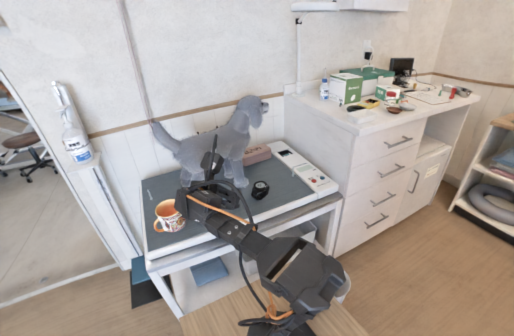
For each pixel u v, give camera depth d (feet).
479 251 4.220
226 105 3.764
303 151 4.075
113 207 3.459
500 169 4.165
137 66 2.935
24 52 2.351
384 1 3.532
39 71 2.473
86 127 2.979
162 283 2.518
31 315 3.605
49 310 3.657
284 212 3.016
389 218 4.457
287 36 3.648
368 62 4.299
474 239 4.473
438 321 3.246
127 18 2.621
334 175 3.462
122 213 3.670
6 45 2.277
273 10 3.349
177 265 2.504
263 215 2.799
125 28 2.662
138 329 3.396
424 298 3.568
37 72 2.469
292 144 4.356
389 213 4.343
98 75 2.767
